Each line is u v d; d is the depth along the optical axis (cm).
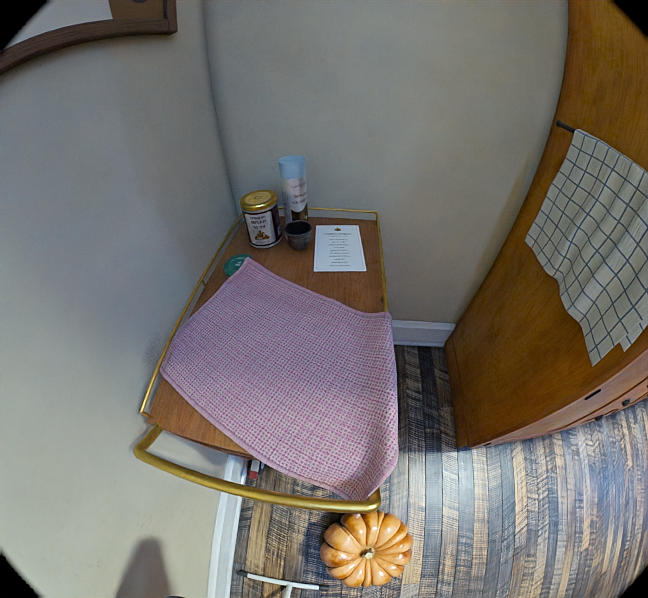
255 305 51.9
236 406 37.8
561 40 18.5
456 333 118.3
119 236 32.8
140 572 20.8
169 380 39.9
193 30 29.2
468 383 98.7
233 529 71.4
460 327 114.2
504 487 79.4
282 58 42.3
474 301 101.6
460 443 94.1
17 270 13.5
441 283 99.1
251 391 39.7
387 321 44.5
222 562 55.6
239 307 51.5
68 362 22.8
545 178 50.9
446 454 94.9
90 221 25.7
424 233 81.5
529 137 47.5
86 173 22.3
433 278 97.5
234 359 43.6
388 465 29.0
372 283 56.5
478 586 46.7
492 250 82.3
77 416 22.8
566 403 41.3
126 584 14.7
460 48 34.2
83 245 25.1
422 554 64.8
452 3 23.9
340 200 75.5
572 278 38.6
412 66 41.4
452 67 39.1
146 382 41.7
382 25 33.5
